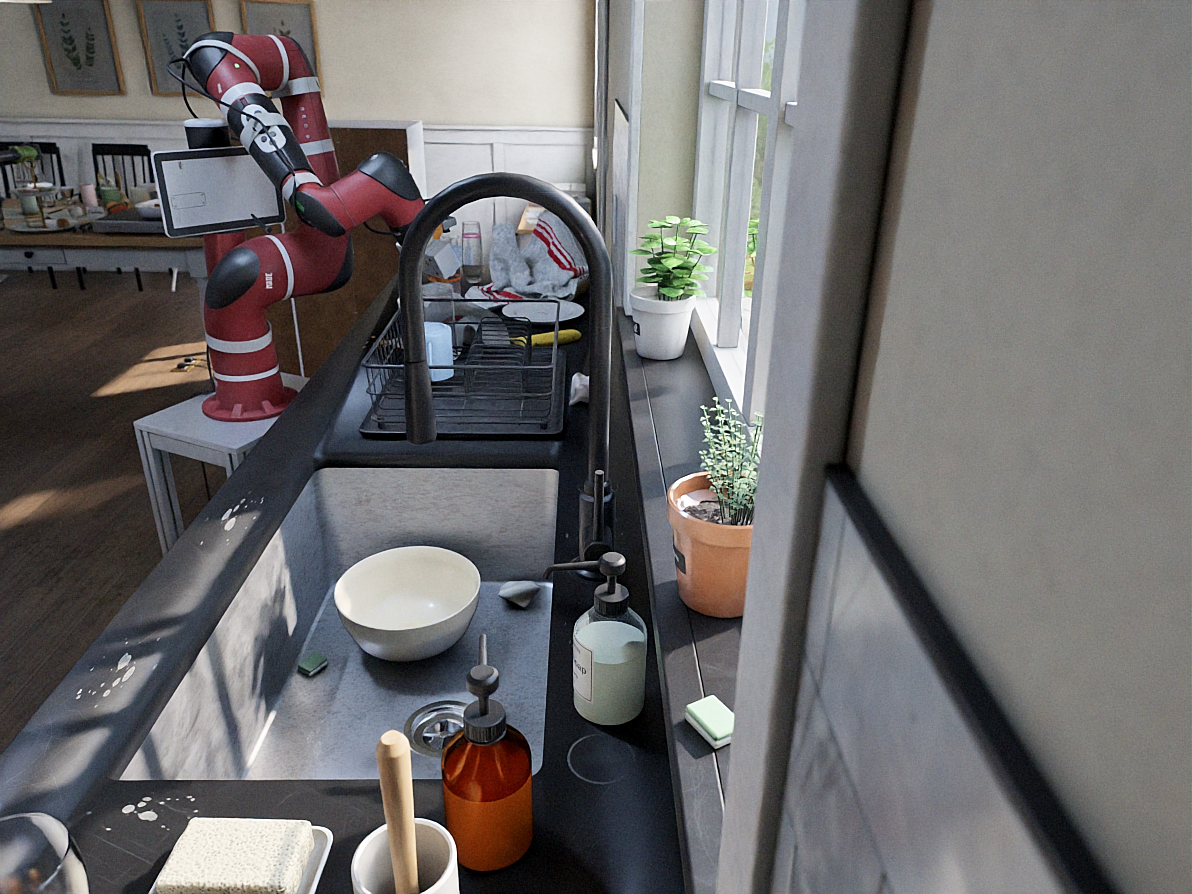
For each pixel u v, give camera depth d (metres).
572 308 2.157
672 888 0.695
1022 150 0.192
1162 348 0.145
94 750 0.822
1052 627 0.178
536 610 1.463
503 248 2.255
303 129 1.817
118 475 3.359
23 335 4.911
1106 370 0.161
